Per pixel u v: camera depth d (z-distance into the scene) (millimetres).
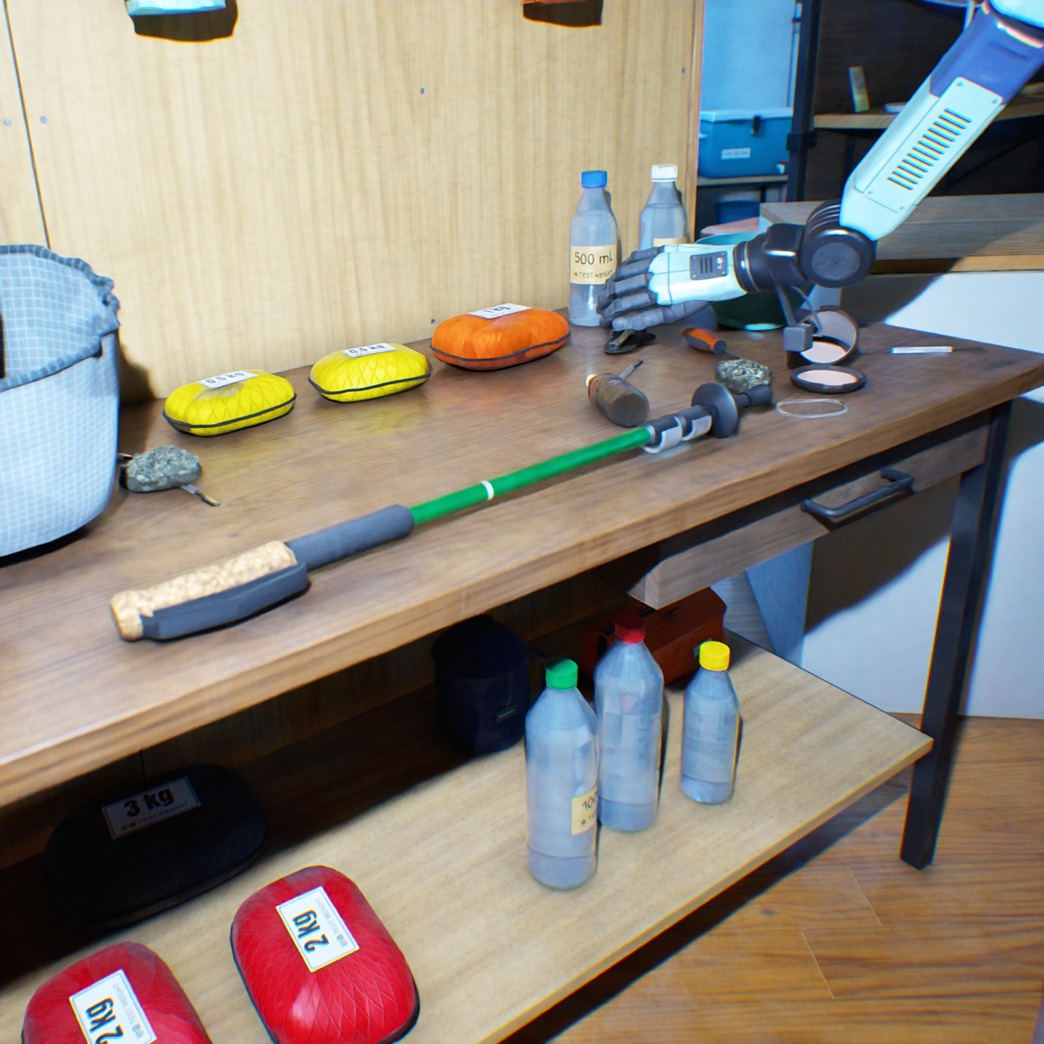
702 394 917
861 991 1181
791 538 961
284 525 800
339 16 1142
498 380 1132
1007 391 1046
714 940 1261
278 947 946
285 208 1171
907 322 1432
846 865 1363
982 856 1364
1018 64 827
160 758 1287
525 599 1581
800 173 2455
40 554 777
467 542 752
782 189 5087
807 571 1614
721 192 5094
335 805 1228
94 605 695
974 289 1401
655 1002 1184
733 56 4860
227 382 1023
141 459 870
